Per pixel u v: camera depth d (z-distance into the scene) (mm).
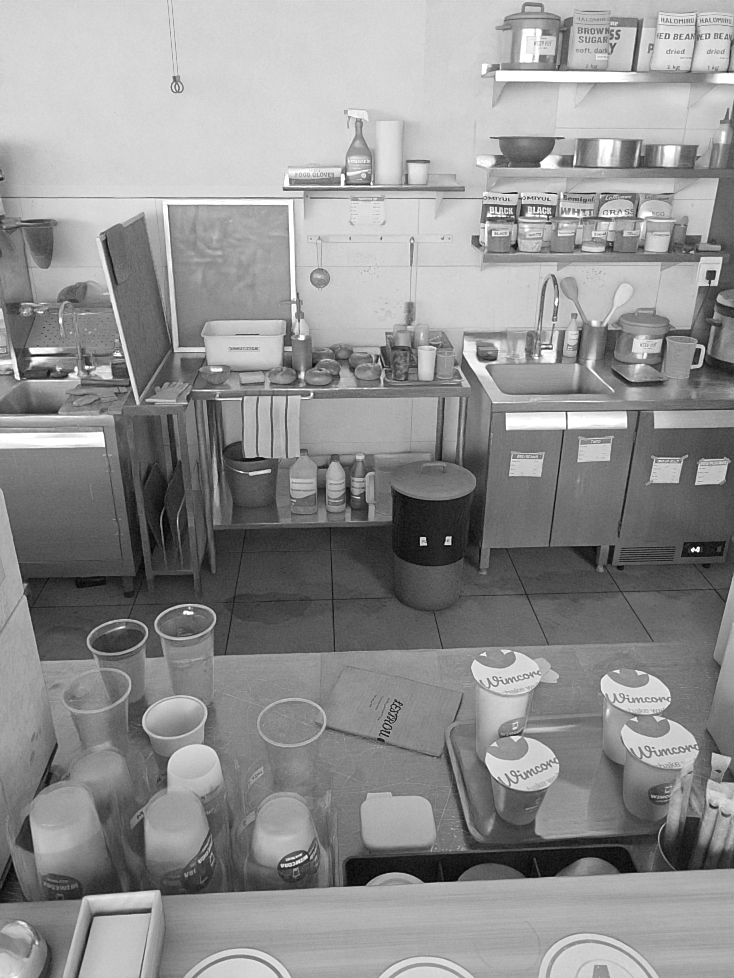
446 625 3040
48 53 3015
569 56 2927
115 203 3261
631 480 3171
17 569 1038
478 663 1141
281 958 725
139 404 2835
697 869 887
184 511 3491
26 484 2917
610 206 3293
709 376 3298
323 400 3688
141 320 3022
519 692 1084
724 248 3476
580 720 1251
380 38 3059
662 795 1051
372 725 1248
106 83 3070
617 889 792
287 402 2975
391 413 3736
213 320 3431
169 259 3325
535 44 2871
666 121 3251
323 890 788
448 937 744
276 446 3048
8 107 3086
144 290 3126
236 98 3120
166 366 3265
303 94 3128
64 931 747
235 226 3311
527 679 1109
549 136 3249
